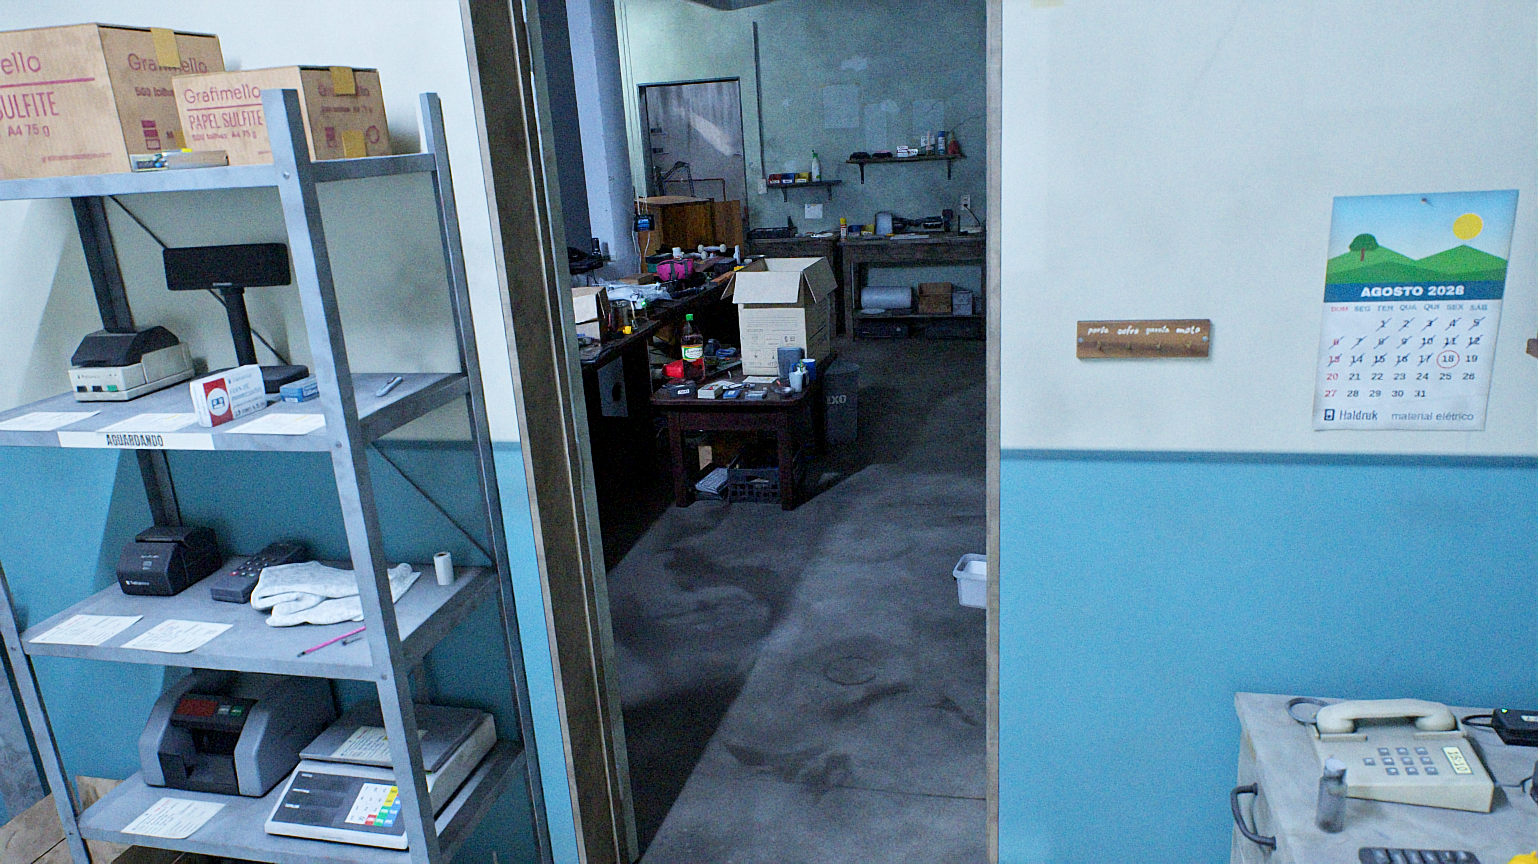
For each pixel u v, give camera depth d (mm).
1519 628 1633
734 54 8258
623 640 3597
